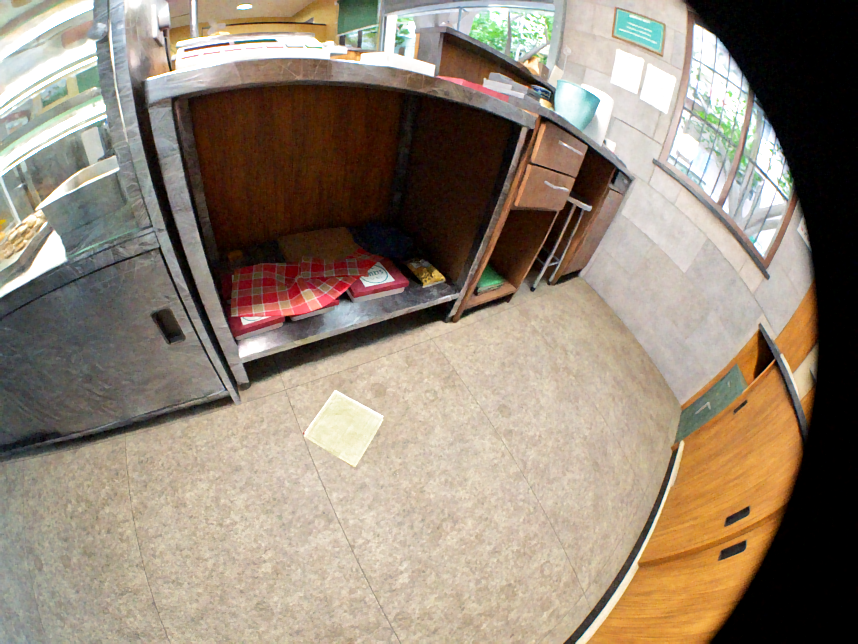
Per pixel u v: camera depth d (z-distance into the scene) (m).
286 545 0.585
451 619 0.429
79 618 0.278
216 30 2.439
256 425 0.806
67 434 0.596
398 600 0.485
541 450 0.744
